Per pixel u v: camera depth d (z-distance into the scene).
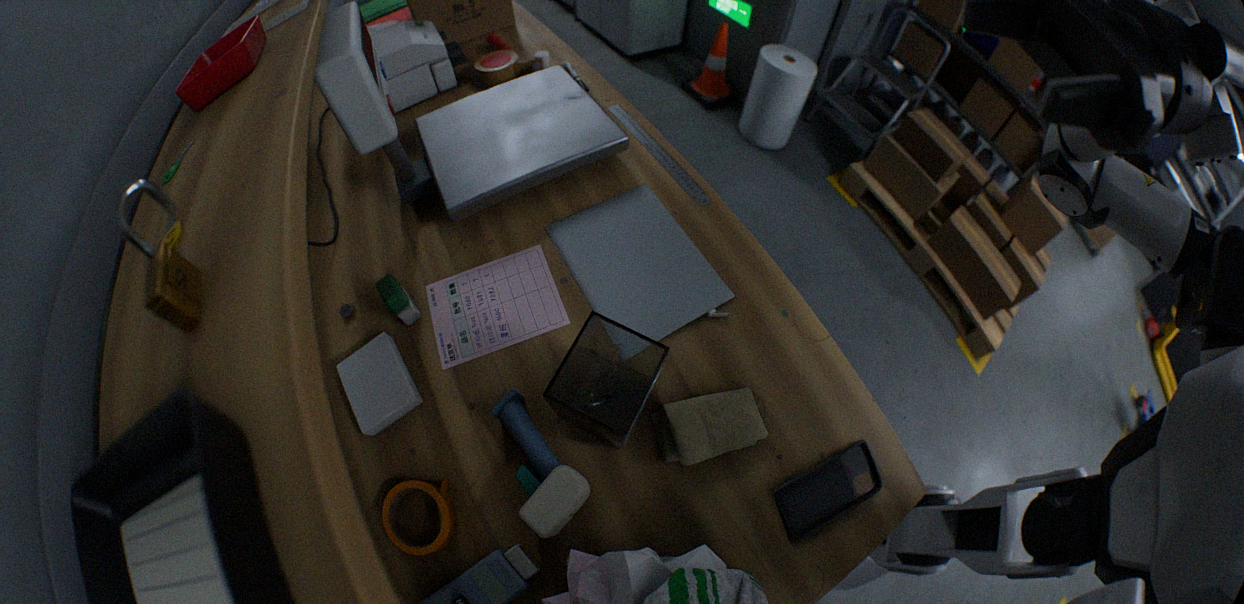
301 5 0.324
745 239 0.634
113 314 0.128
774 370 0.531
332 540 0.095
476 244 0.627
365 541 0.108
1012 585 0.832
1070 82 0.070
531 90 0.723
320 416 0.124
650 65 2.302
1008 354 1.381
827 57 1.849
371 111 0.401
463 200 0.588
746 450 0.481
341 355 0.534
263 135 0.194
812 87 2.078
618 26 2.146
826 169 1.894
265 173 0.175
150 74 0.218
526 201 0.668
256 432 0.109
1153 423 0.118
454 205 0.584
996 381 1.321
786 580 0.395
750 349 0.546
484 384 0.522
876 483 0.445
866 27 1.740
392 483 0.452
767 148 1.933
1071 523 0.213
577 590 0.301
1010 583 0.841
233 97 0.234
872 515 0.426
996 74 1.204
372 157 0.738
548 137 0.653
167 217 0.163
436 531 0.426
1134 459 0.131
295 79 0.228
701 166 1.864
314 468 0.106
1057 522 0.242
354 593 0.087
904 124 1.404
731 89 2.111
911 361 1.393
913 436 1.244
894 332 1.457
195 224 0.160
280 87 0.225
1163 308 1.098
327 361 0.529
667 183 0.688
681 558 0.328
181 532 0.075
